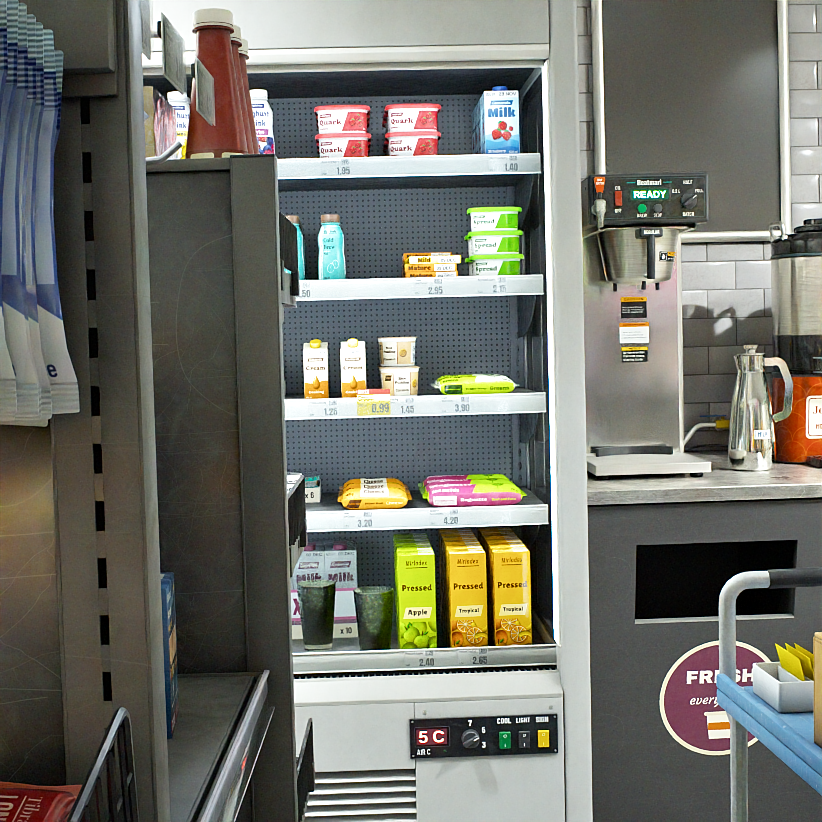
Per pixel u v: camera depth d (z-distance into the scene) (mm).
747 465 3196
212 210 1263
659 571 3737
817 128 3706
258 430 1266
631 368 3317
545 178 2660
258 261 1258
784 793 3081
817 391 3307
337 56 2585
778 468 3245
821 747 1520
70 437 600
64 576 603
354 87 3048
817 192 3713
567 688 2662
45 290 546
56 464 601
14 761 616
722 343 3725
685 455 3260
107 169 593
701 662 3004
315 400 2824
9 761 616
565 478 2639
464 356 3270
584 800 2675
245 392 1264
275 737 1282
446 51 2589
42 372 530
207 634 1285
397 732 2654
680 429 3331
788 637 3000
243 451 1267
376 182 3031
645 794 3067
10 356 499
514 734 2659
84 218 596
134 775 576
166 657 1072
